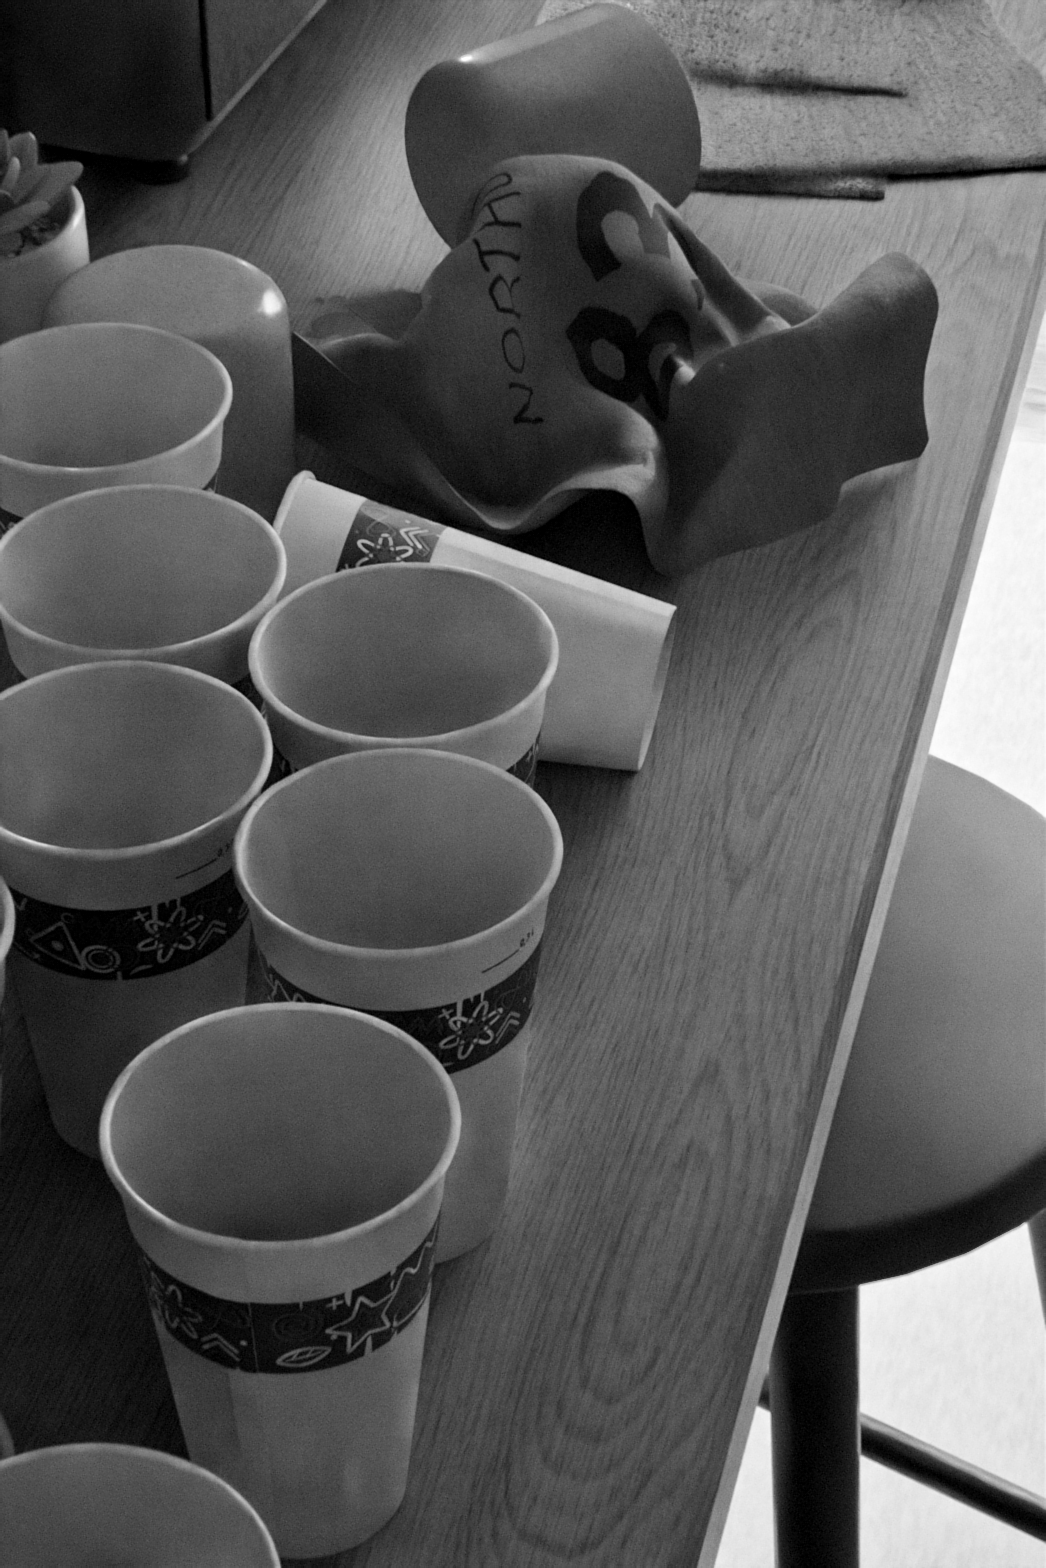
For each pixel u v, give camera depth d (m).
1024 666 2.781
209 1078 0.889
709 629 1.206
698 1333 0.965
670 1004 1.064
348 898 0.980
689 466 1.264
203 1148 0.897
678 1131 1.024
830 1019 1.060
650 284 1.273
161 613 1.077
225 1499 0.768
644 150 1.353
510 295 1.249
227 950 0.978
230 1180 0.906
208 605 1.072
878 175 1.434
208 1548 0.780
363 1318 0.851
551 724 1.121
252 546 1.050
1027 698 2.750
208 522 1.058
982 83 1.489
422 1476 0.928
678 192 1.379
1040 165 1.440
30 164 1.294
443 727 1.051
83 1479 0.781
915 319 1.256
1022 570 2.878
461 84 1.337
